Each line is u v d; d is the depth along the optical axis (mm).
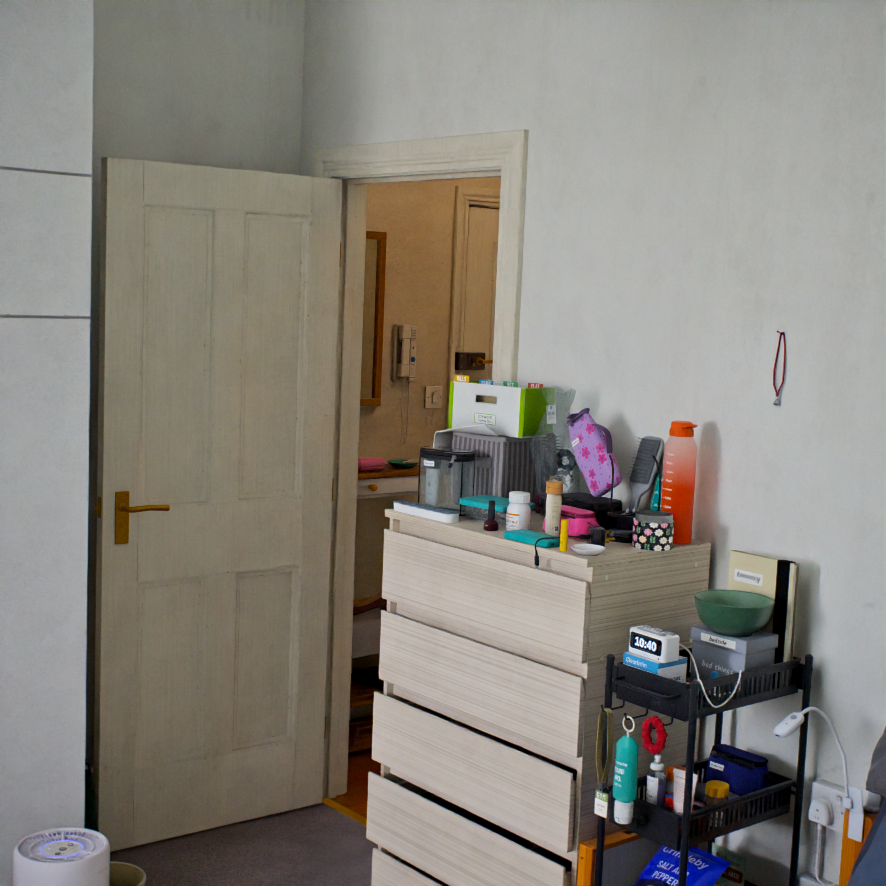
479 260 5365
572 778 2907
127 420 3846
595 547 2942
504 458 3364
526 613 3010
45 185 3229
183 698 4071
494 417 3409
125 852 3992
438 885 3288
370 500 5155
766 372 3007
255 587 4179
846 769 2779
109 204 3741
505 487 3374
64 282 3286
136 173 3779
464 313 5350
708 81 3098
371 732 5027
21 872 3223
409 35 3918
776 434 2993
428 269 5208
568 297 3468
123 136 3975
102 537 3840
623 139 3303
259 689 4230
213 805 4161
